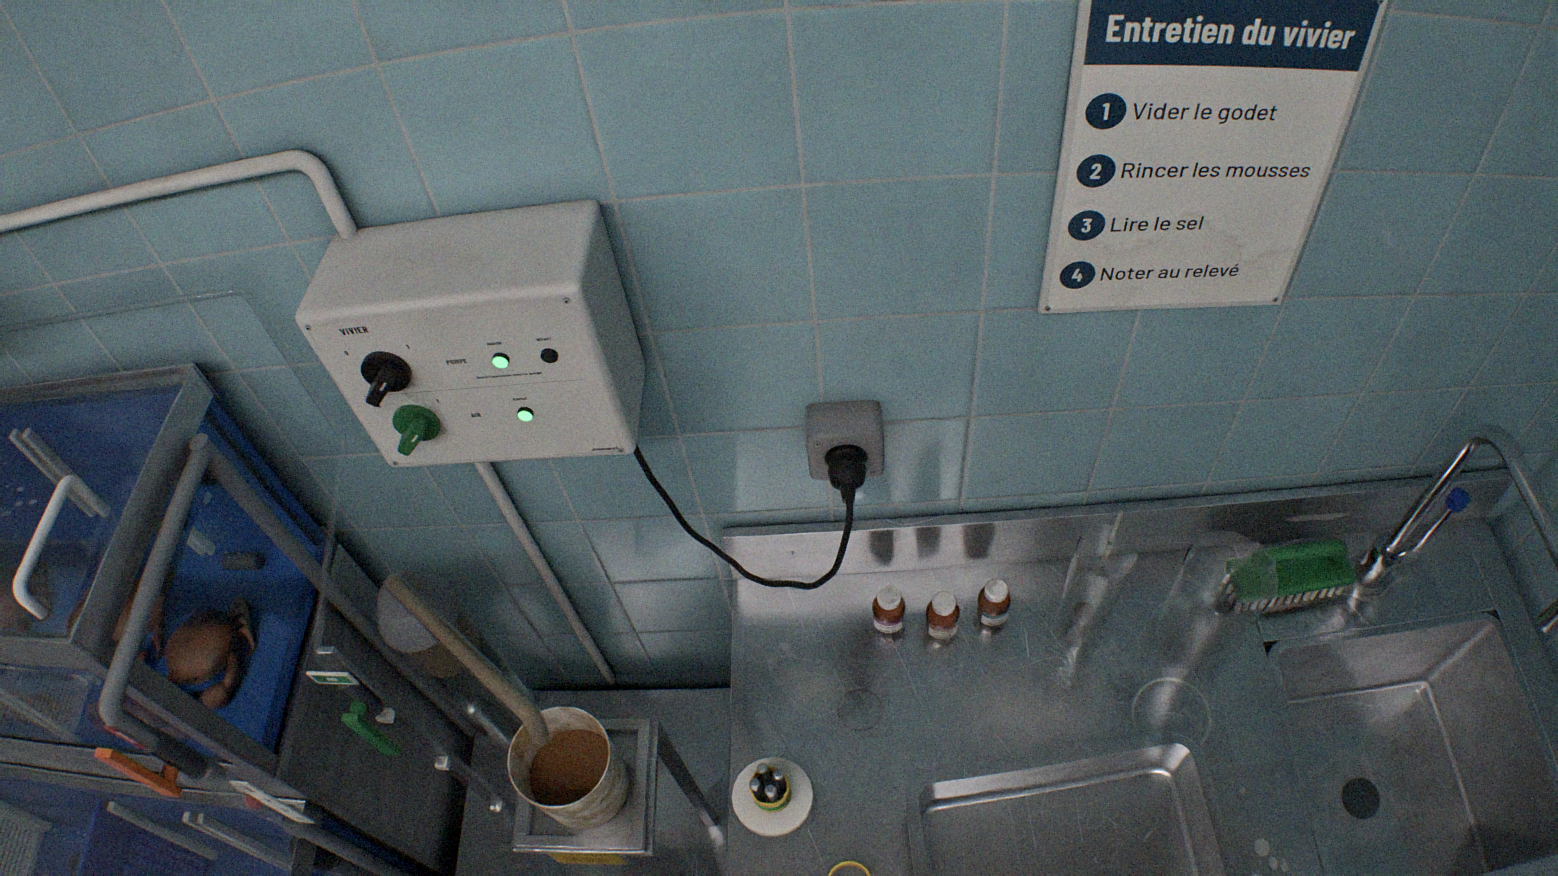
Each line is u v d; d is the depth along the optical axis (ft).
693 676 4.658
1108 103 2.058
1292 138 2.111
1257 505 3.388
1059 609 3.520
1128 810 2.987
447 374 2.282
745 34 1.950
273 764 2.825
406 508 3.412
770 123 2.140
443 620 2.740
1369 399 2.983
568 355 2.239
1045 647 3.424
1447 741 3.535
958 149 2.203
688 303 2.605
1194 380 2.895
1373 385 2.922
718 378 2.859
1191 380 2.895
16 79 1.839
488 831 4.112
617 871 3.968
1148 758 3.002
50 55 1.804
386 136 2.111
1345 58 1.917
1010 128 2.152
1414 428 3.124
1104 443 3.156
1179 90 2.020
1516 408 3.036
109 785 3.062
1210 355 2.800
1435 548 3.494
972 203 2.336
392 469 3.210
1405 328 2.693
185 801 3.024
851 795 3.127
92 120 1.971
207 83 1.936
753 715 3.349
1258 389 2.934
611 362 2.337
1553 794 2.781
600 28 1.923
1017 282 2.557
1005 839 2.972
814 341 2.737
